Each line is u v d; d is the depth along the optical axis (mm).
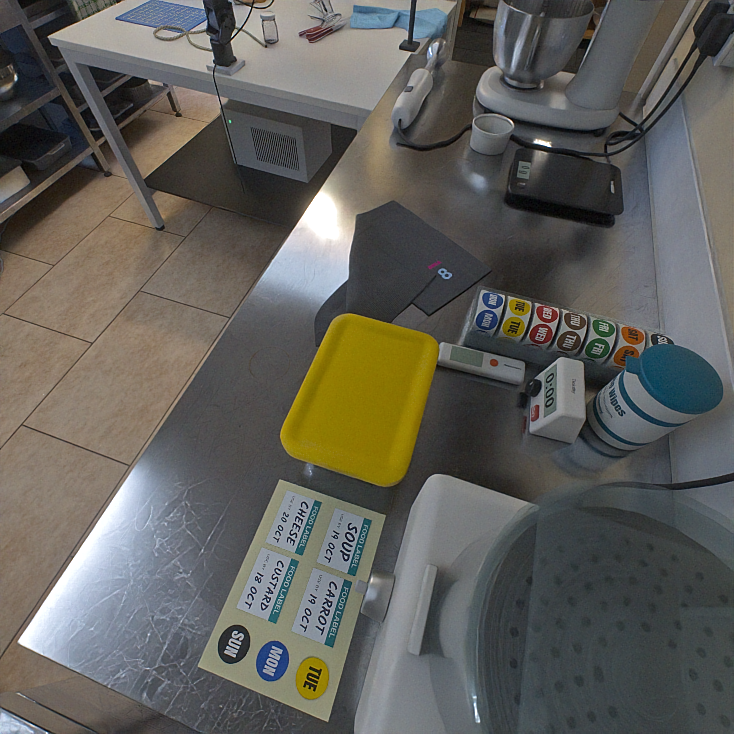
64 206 2106
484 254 698
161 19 1438
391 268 664
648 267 692
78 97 2002
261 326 600
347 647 391
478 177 821
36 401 1499
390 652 289
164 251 1947
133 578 418
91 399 1510
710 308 522
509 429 521
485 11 3524
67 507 1300
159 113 2640
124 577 418
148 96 2387
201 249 1961
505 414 532
